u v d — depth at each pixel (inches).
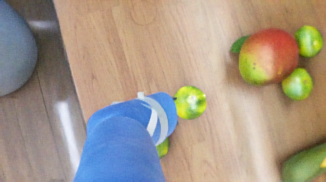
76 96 62.11
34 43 59.92
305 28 21.55
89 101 25.43
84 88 25.55
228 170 23.62
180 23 24.82
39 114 62.93
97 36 25.67
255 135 23.50
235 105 23.86
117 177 7.60
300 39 21.60
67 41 25.99
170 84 24.65
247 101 23.75
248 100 23.74
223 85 24.08
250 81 20.57
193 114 22.27
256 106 23.62
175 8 24.95
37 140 62.67
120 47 25.36
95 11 25.83
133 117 15.61
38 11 64.37
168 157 24.32
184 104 22.18
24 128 63.21
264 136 23.39
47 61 63.38
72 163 61.42
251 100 23.71
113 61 25.37
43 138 62.52
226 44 24.23
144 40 25.13
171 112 19.04
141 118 15.98
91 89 25.47
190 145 24.15
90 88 25.49
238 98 23.86
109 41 25.51
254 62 19.88
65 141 61.87
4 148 63.59
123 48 25.32
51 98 62.78
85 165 9.33
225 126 23.87
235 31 24.19
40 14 64.26
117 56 25.35
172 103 19.38
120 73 25.23
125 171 7.96
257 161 23.34
